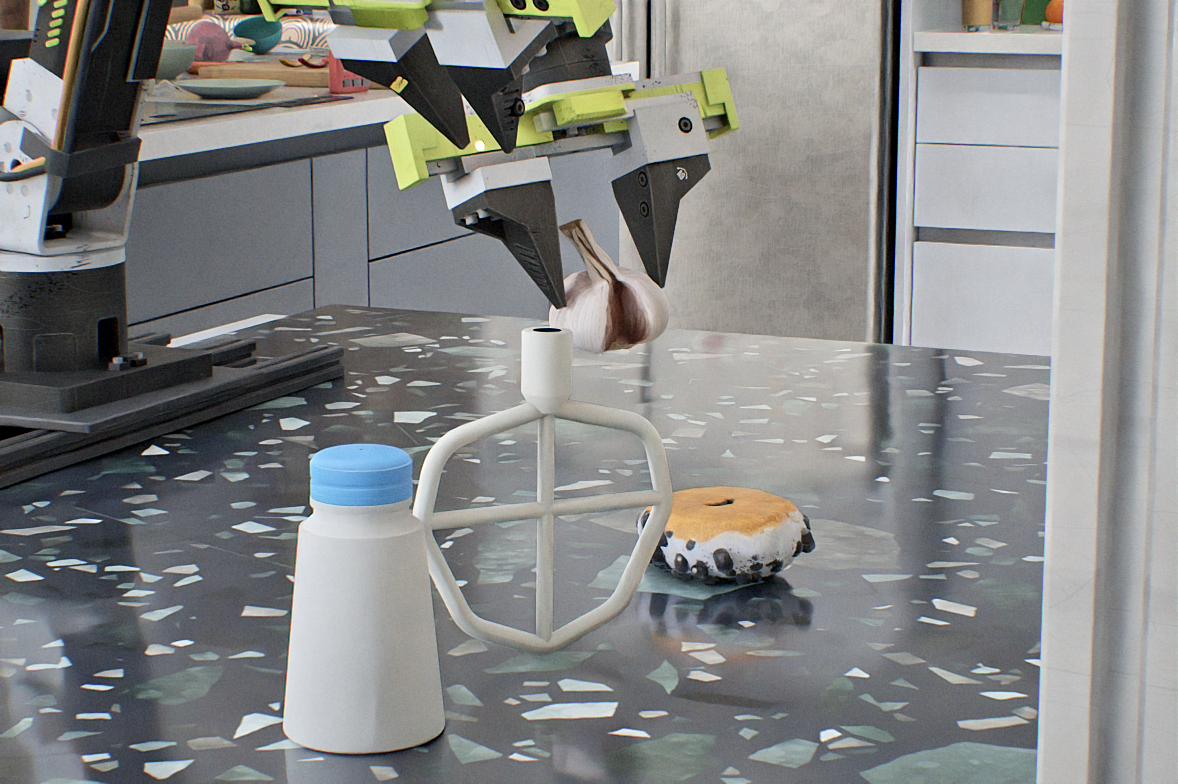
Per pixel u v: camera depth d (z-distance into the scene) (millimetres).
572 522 1318
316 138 3344
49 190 1481
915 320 5539
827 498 1373
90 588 1189
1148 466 467
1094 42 456
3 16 3402
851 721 996
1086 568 473
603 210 4149
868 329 5446
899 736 979
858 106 5369
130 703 1018
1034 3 5721
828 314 5473
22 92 1487
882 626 1128
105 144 1509
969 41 5354
